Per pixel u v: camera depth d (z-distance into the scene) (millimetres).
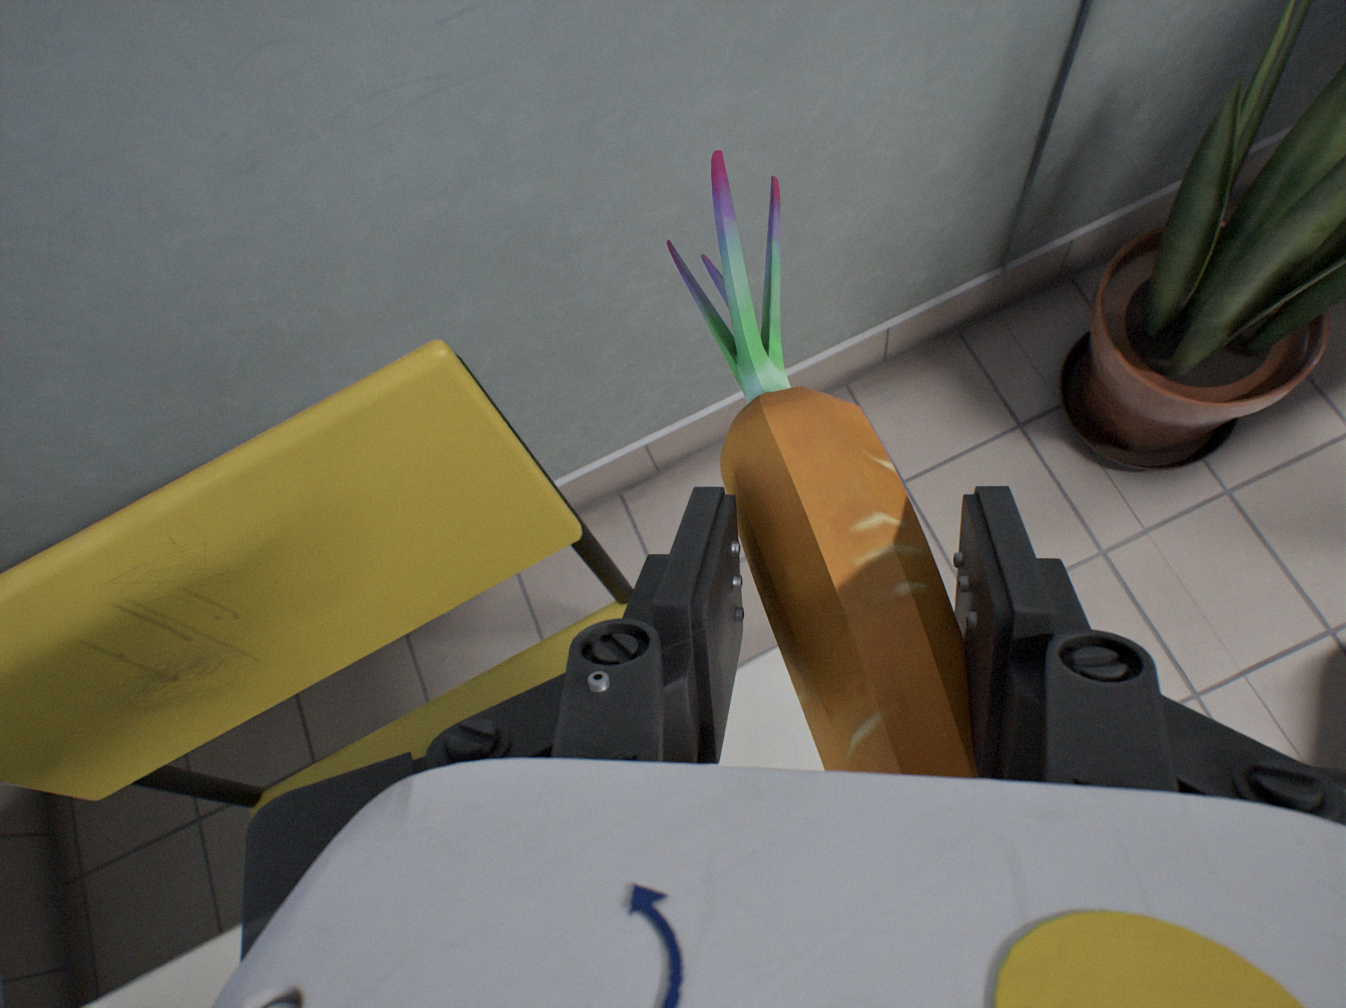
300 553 500
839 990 58
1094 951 60
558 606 1257
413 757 756
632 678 107
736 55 691
